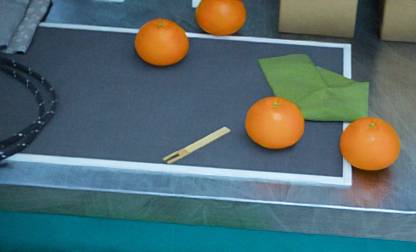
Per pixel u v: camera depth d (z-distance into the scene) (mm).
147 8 1191
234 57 1109
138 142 981
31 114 1009
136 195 929
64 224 968
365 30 1174
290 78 1073
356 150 940
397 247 959
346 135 950
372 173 964
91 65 1084
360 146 937
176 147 977
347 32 1151
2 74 1063
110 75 1070
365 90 1052
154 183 937
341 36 1156
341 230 943
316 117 1014
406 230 937
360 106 1026
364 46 1145
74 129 993
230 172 951
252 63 1101
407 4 1121
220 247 976
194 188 934
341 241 958
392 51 1140
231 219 942
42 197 939
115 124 1002
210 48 1122
